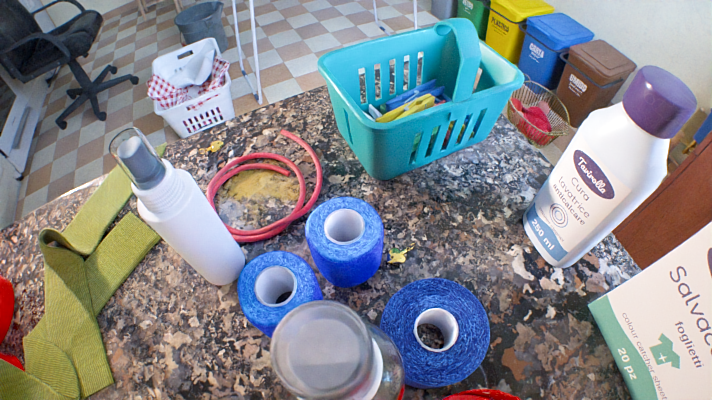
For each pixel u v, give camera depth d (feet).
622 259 0.877
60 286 0.850
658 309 0.569
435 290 0.734
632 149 0.526
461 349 0.661
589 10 4.924
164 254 0.931
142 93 6.226
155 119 5.714
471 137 1.114
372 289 0.868
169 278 0.889
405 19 7.380
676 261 0.512
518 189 1.027
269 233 0.942
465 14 6.484
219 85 5.164
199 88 5.700
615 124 0.546
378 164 0.964
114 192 1.055
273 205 1.016
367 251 0.747
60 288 0.844
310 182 1.060
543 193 0.822
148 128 5.588
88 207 1.022
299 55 6.579
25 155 5.090
